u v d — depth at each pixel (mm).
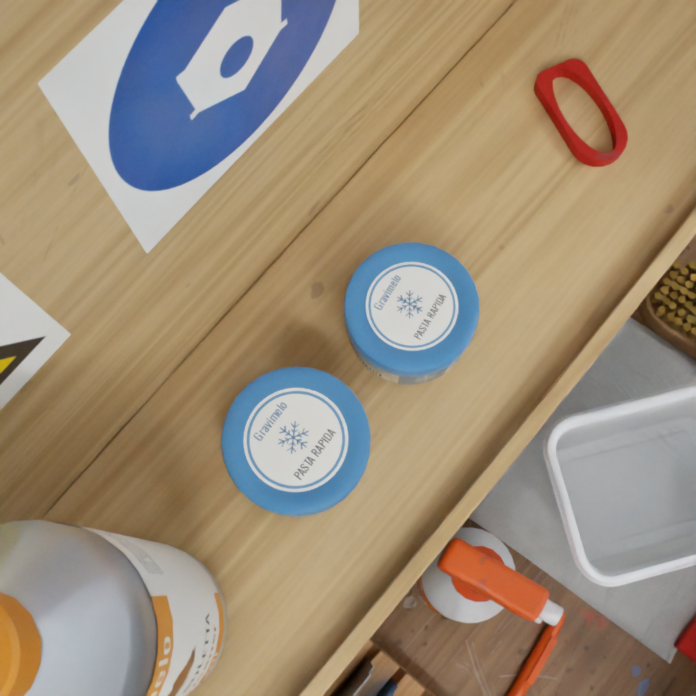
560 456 857
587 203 472
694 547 759
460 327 417
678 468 849
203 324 444
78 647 242
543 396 444
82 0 215
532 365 451
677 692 806
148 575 289
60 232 279
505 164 477
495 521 843
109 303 341
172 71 268
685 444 854
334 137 418
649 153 478
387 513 435
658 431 862
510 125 483
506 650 817
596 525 839
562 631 820
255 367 453
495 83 489
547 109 481
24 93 221
